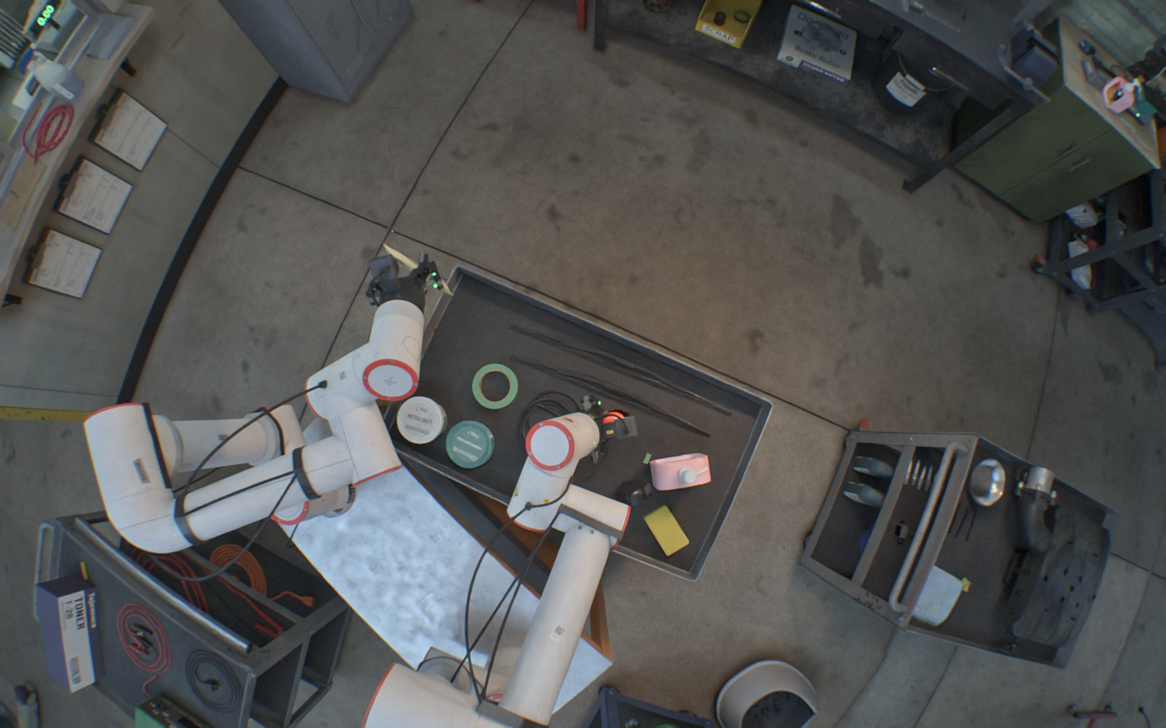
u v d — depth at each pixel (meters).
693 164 2.134
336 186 2.114
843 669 1.821
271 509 0.645
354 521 1.155
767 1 2.037
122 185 1.502
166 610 1.031
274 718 1.315
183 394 1.972
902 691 1.795
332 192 2.110
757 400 1.178
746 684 1.667
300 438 1.032
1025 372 2.014
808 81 1.970
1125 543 1.871
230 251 2.070
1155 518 1.886
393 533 1.152
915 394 1.997
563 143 2.144
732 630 1.856
